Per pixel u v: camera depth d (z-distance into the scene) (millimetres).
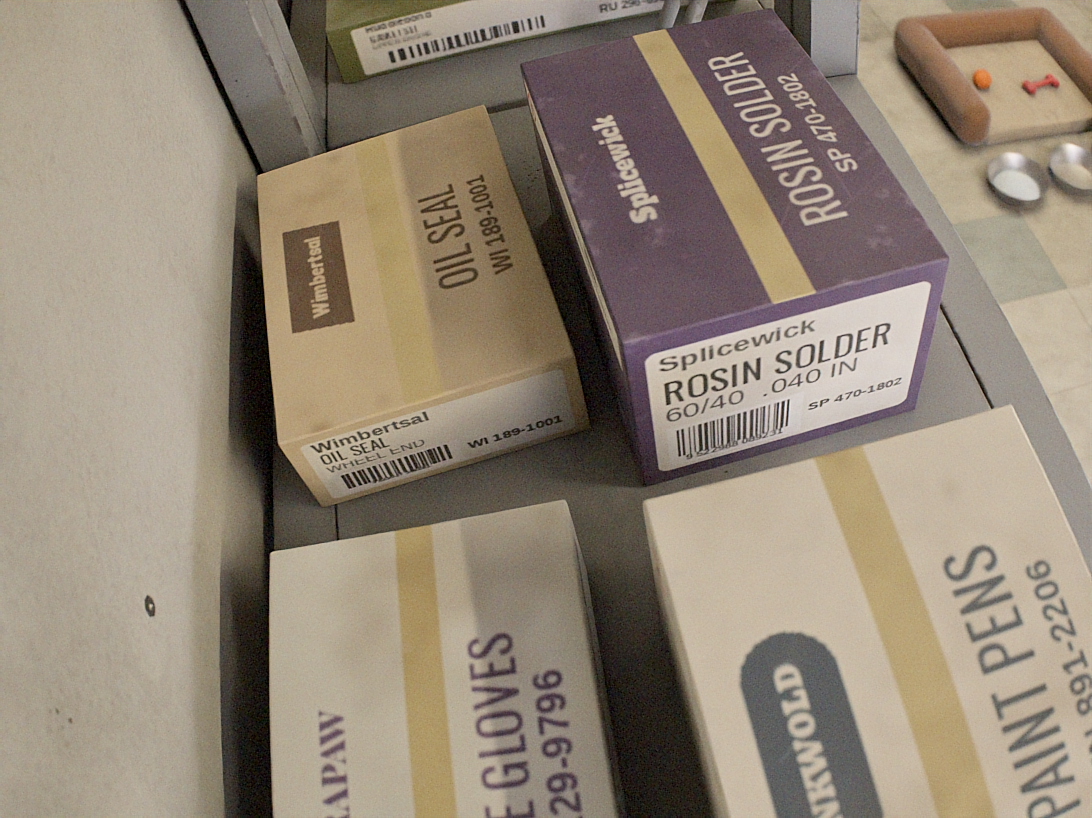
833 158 418
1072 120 2682
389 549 390
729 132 437
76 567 295
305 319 480
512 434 474
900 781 262
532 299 463
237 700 398
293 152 608
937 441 328
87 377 334
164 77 472
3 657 237
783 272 383
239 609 430
